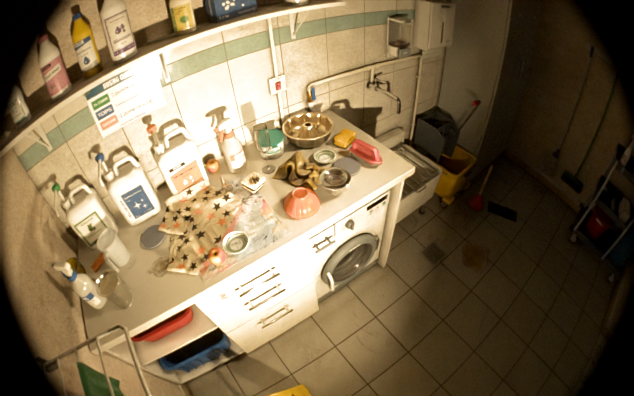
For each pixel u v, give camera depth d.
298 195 1.041
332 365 1.451
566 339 1.273
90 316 0.765
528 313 1.488
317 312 1.687
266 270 1.045
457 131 1.995
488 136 2.000
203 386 1.350
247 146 1.373
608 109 1.337
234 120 1.261
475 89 1.788
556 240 1.843
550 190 2.231
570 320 1.359
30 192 0.704
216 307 0.998
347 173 1.089
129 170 0.953
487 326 1.493
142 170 0.996
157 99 0.974
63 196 0.809
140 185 0.978
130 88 0.872
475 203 2.120
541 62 1.747
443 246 1.943
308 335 1.586
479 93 1.776
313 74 1.358
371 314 1.654
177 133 1.022
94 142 0.884
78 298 0.806
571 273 1.611
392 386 1.332
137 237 1.021
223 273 0.907
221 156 1.329
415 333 1.540
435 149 1.998
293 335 1.589
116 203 0.954
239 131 1.312
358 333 1.576
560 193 2.129
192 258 0.930
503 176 2.394
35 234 0.660
